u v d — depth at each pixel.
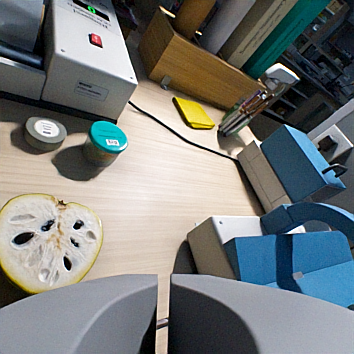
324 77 4.779
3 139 0.321
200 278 0.075
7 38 0.339
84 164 0.371
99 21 0.458
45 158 0.339
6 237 0.218
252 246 0.332
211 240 0.345
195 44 0.635
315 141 0.742
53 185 0.323
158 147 0.504
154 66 0.638
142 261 0.331
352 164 0.668
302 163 0.531
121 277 0.073
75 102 0.396
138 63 0.681
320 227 0.543
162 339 0.287
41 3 0.330
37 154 0.336
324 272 0.428
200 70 0.685
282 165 0.567
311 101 4.423
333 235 0.506
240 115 0.670
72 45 0.359
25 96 0.363
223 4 0.634
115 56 0.414
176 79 0.687
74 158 0.367
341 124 0.701
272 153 0.590
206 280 0.071
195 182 0.505
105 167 0.391
